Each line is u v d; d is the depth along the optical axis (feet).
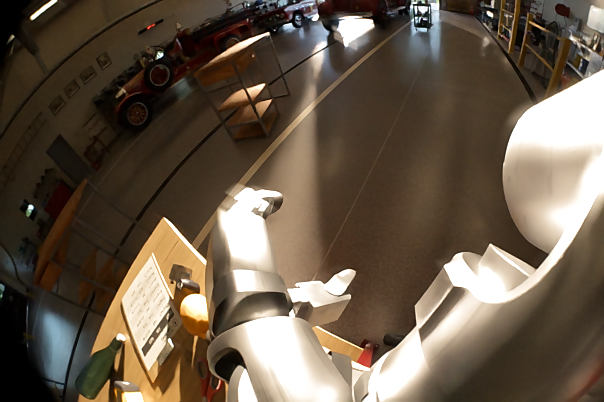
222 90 12.847
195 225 5.251
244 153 6.936
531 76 7.807
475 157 4.973
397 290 3.413
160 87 13.927
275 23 25.306
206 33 16.056
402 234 4.106
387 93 7.780
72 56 7.573
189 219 5.449
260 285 0.278
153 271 1.322
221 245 0.327
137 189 7.430
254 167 6.322
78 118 11.397
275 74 12.038
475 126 5.752
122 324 0.972
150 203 6.487
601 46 4.416
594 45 5.185
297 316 0.384
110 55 12.591
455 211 4.154
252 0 28.299
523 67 8.596
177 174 7.195
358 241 4.202
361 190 5.011
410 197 4.625
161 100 19.815
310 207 4.966
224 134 8.236
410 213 4.371
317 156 6.067
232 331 0.210
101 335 0.842
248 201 0.521
